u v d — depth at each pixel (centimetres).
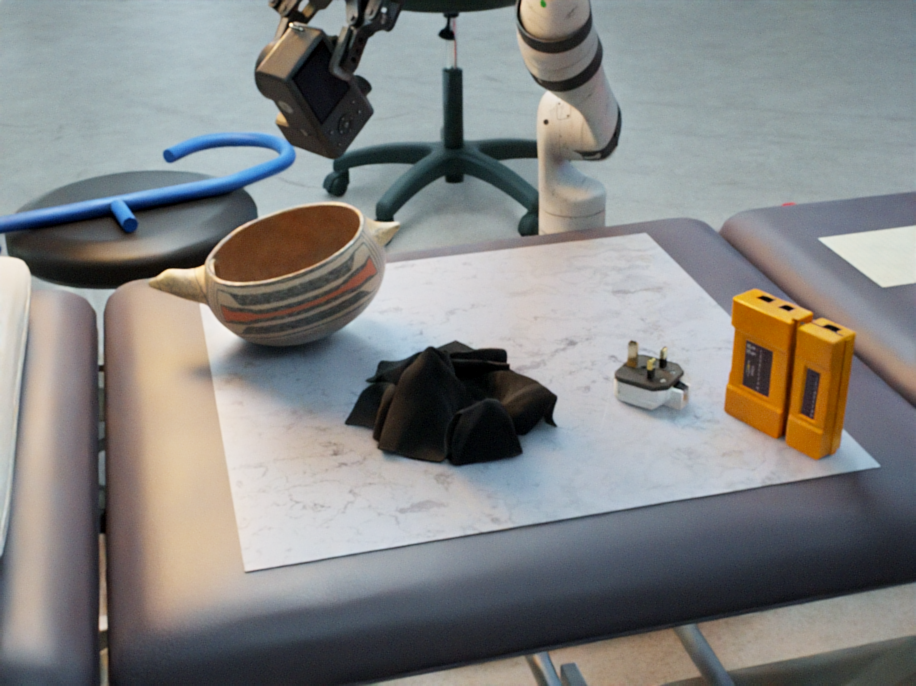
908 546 91.8
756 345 99.5
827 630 170.8
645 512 92.4
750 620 172.9
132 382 112.5
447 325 119.2
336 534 90.5
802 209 143.3
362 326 119.4
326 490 95.4
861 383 108.7
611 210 305.8
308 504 93.8
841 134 352.1
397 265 131.6
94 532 96.8
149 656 81.4
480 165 297.3
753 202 308.5
